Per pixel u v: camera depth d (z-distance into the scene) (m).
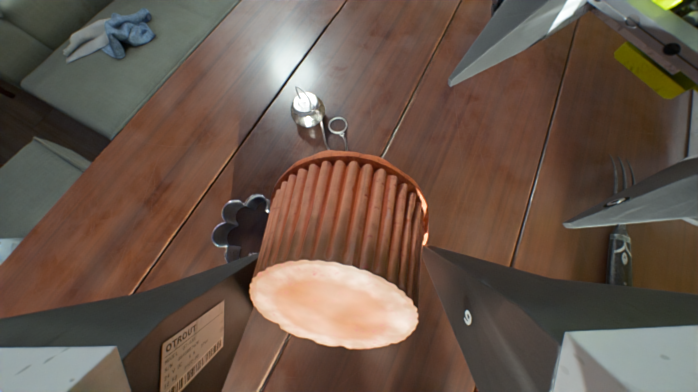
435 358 0.189
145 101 0.738
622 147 0.241
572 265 0.207
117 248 0.235
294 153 0.260
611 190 0.227
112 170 0.266
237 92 0.294
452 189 0.236
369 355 0.193
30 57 0.801
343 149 0.258
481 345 0.053
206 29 0.837
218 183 0.253
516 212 0.225
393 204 0.075
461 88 0.277
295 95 0.287
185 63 0.316
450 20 0.319
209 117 0.283
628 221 0.084
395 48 0.304
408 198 0.084
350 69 0.296
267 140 0.268
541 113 0.260
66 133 1.217
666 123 0.248
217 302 0.058
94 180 0.263
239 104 0.287
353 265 0.057
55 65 0.809
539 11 0.102
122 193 0.255
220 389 0.057
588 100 0.263
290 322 0.080
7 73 0.772
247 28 0.332
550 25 0.117
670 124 0.247
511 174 0.238
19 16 0.752
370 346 0.082
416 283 0.068
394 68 0.293
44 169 0.668
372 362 0.191
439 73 0.287
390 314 0.067
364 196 0.072
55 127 1.235
